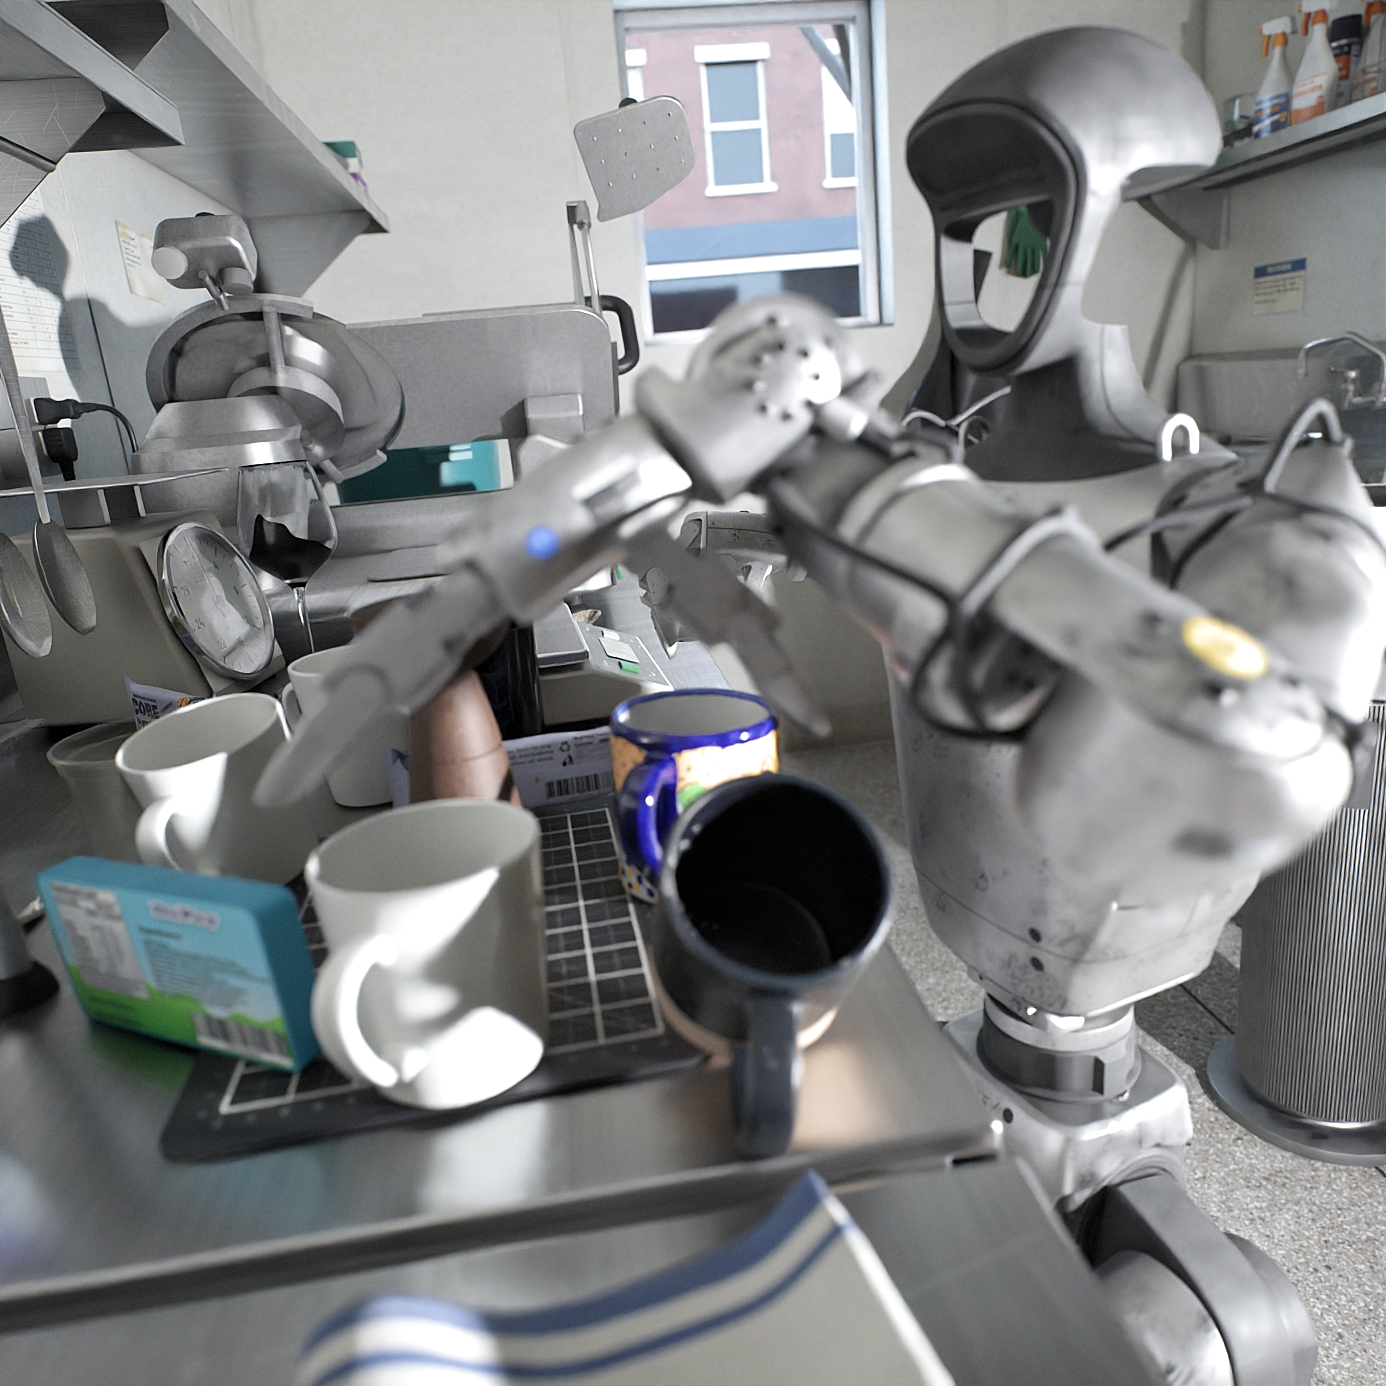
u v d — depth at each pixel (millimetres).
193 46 1285
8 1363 313
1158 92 453
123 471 1557
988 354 504
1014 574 286
